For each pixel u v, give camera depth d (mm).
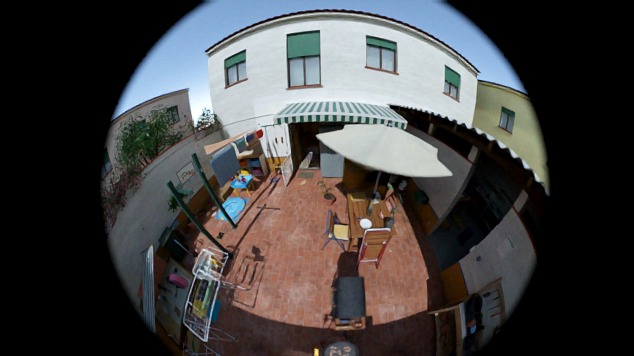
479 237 1920
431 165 961
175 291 853
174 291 835
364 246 1862
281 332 1125
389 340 906
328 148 3755
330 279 1957
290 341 1008
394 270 1971
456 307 601
